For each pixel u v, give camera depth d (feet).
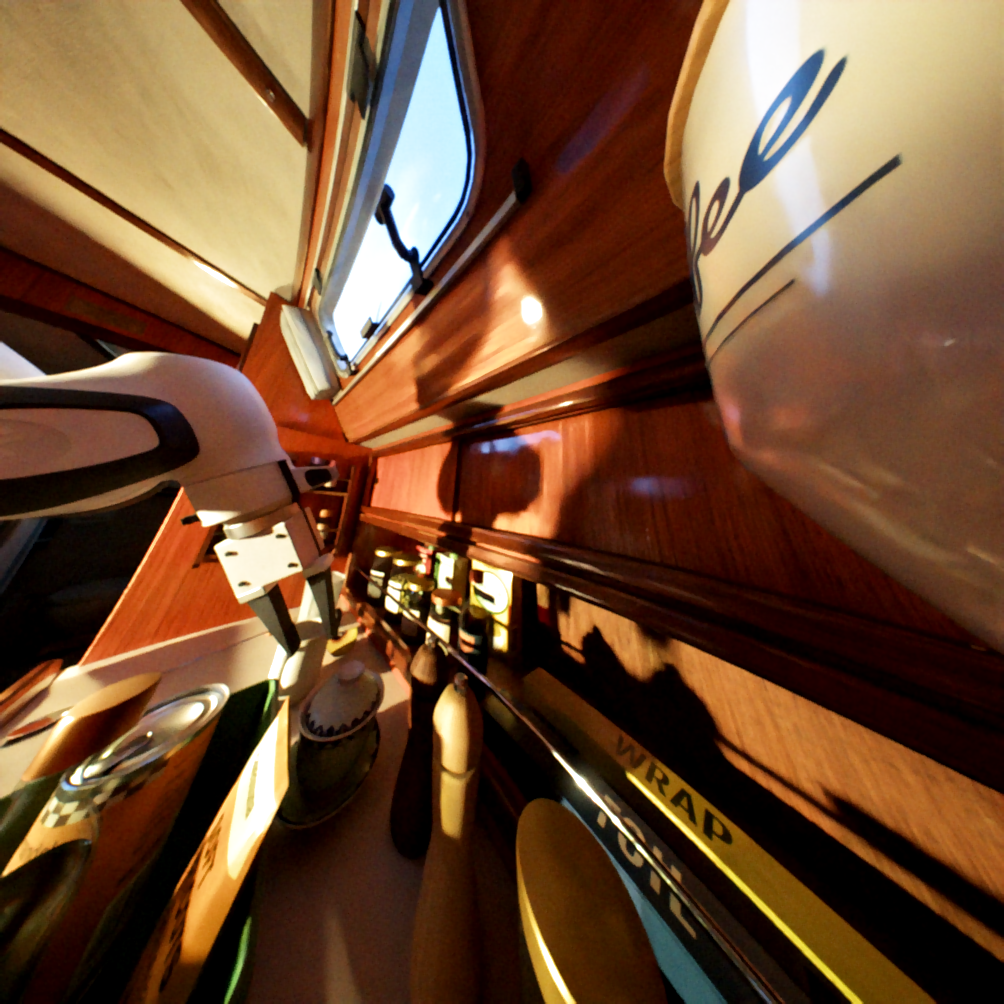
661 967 0.707
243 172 1.742
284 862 0.866
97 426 0.644
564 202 0.733
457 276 1.045
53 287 3.127
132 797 0.732
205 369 0.816
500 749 1.016
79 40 1.535
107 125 1.786
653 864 0.690
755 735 1.140
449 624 1.583
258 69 1.363
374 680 1.141
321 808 0.930
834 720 1.048
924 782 0.969
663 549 0.780
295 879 0.839
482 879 0.857
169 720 0.853
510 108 0.777
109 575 6.798
